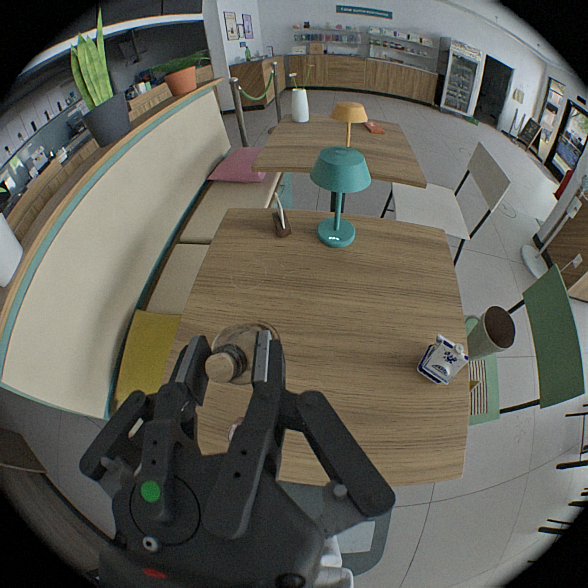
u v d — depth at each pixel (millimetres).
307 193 1772
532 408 844
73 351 479
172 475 61
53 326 408
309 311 465
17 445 548
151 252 838
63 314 447
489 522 532
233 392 394
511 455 737
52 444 800
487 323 593
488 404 567
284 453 339
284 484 641
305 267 515
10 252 225
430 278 487
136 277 768
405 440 333
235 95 1199
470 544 480
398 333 431
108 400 642
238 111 1317
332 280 496
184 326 461
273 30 2629
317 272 508
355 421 360
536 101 1926
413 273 495
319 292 484
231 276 515
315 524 51
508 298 1234
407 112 3003
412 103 3428
